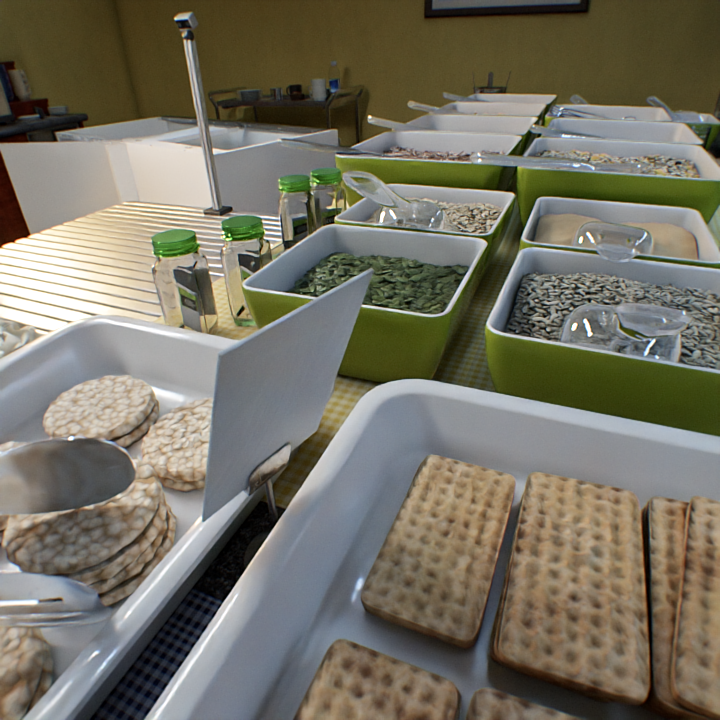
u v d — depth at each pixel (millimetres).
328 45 3226
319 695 215
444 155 893
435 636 251
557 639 220
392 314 404
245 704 218
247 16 3331
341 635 268
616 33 2615
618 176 640
